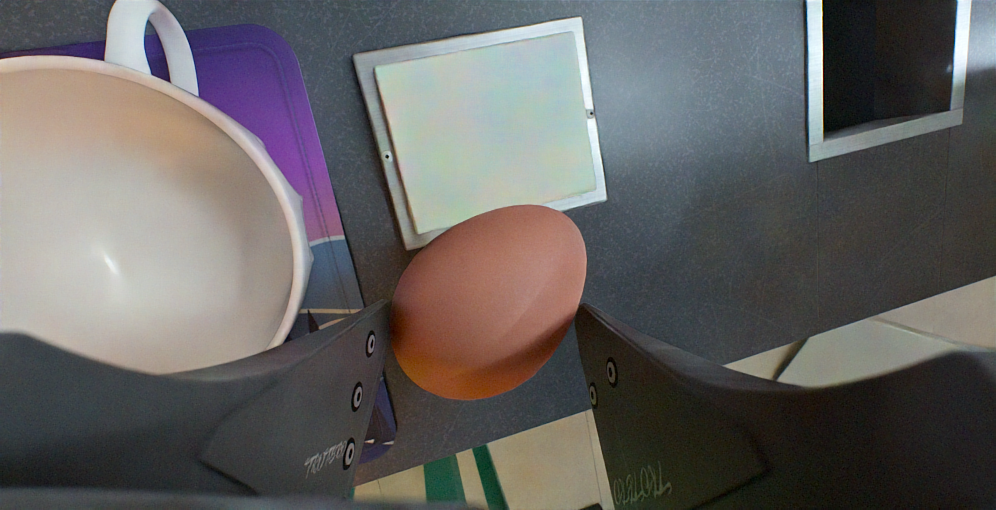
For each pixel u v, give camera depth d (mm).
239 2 184
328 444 95
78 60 115
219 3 183
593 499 1453
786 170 260
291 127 197
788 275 278
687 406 72
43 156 150
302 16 190
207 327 186
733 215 259
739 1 231
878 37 303
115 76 119
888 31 296
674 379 76
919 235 294
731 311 274
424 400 242
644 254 252
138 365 163
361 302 220
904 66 293
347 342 104
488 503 763
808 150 259
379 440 239
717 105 242
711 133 245
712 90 239
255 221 191
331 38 194
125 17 126
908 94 294
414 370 129
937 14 269
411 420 243
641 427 91
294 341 94
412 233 215
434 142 203
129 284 183
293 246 137
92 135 156
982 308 1658
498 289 116
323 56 195
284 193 134
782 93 249
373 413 235
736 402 60
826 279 285
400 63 193
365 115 204
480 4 205
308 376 83
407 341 126
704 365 82
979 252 310
